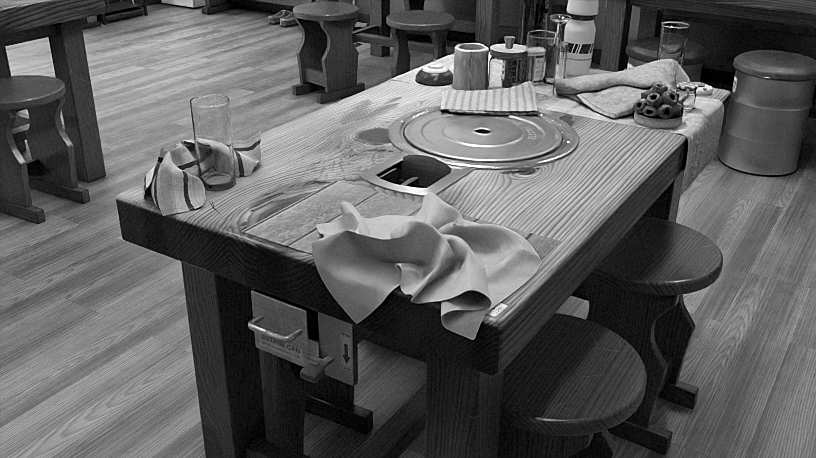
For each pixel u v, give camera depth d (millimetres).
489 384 1214
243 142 1530
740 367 2171
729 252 2756
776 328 2342
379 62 4880
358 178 1436
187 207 1310
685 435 1927
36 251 2706
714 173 3382
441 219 1214
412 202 1345
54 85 2876
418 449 1873
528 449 1389
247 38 5377
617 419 1319
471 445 1230
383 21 4904
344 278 1135
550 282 1148
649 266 1746
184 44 5215
